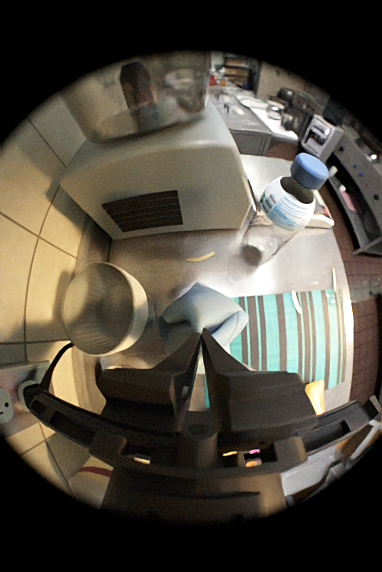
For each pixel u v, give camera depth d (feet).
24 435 0.223
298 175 0.304
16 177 0.293
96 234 0.897
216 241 0.967
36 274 0.509
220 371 0.214
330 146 2.611
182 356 0.258
